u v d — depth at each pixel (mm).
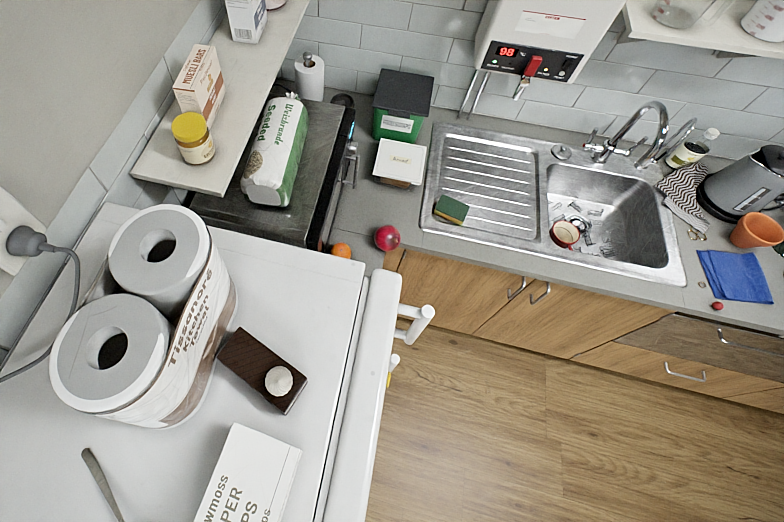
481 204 1416
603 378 1942
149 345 433
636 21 1044
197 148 843
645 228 1429
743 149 1463
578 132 1575
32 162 645
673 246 1320
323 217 1086
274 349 644
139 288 465
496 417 1862
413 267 1518
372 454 575
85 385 413
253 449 502
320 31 1512
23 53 591
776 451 1783
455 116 1623
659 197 1416
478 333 1895
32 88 618
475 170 1491
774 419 1847
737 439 1808
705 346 1434
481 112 1626
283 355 639
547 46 1152
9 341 674
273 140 1062
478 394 1912
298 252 730
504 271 1316
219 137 935
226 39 1115
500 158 1518
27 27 589
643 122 1477
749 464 1760
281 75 1738
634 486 1723
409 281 1626
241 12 1032
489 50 1203
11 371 631
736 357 1442
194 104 868
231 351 603
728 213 1351
